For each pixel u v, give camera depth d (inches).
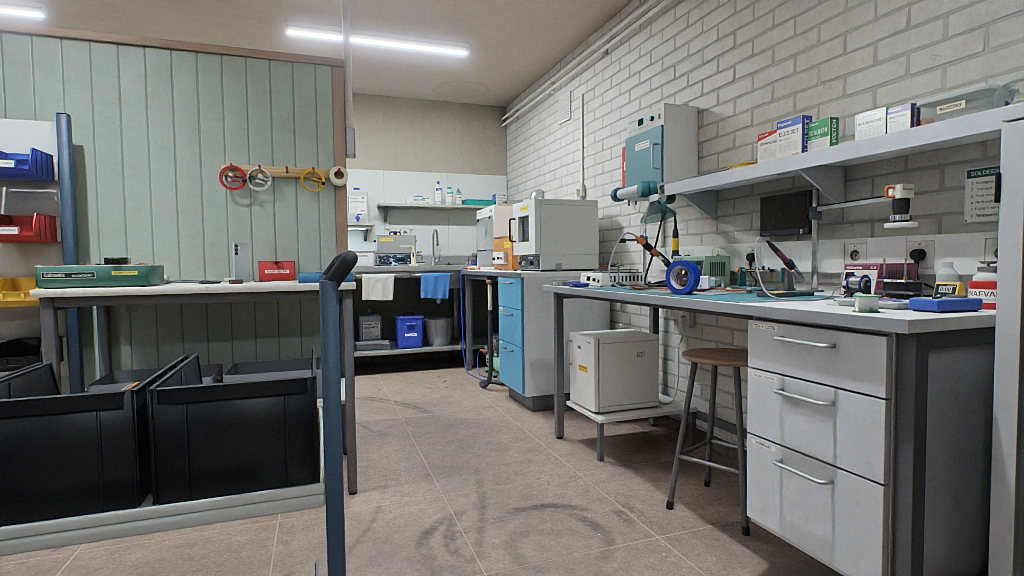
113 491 28.61
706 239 107.00
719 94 102.64
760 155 83.33
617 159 137.72
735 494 85.73
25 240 80.60
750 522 76.55
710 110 105.02
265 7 130.54
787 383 55.67
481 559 67.82
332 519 30.92
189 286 77.17
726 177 86.84
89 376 92.90
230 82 98.24
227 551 70.42
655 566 65.82
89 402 27.78
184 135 96.20
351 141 105.74
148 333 95.56
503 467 98.14
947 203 65.93
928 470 48.07
